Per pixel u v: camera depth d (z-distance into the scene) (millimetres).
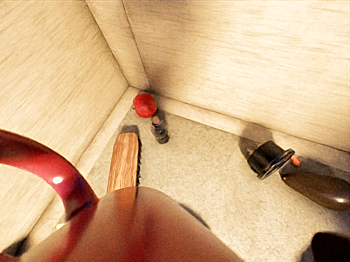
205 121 402
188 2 207
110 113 443
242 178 334
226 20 207
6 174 252
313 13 167
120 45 336
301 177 292
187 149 373
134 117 426
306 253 272
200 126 396
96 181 361
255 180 329
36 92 252
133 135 359
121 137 358
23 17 207
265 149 287
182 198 328
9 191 265
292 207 303
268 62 234
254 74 262
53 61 259
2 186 253
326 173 322
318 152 343
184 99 420
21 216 301
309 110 281
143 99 370
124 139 354
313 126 312
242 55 241
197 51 269
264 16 186
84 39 296
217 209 313
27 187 292
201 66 294
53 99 281
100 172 369
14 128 241
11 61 211
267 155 281
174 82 372
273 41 206
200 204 320
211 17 212
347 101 237
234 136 376
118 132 411
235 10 193
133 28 282
